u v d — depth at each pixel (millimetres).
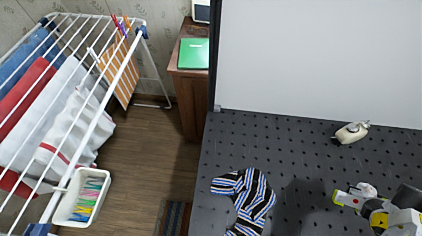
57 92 719
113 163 1476
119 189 1372
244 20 509
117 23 890
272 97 767
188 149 1543
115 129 1638
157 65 1428
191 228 619
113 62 912
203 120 1197
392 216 326
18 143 598
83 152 720
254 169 722
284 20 495
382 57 550
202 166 730
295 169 726
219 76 704
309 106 786
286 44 554
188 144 1567
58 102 727
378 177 712
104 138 847
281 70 641
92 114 748
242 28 529
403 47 516
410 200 330
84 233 1225
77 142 696
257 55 601
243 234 605
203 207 653
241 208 646
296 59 595
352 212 647
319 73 630
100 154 1515
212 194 676
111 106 1698
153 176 1424
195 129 1316
